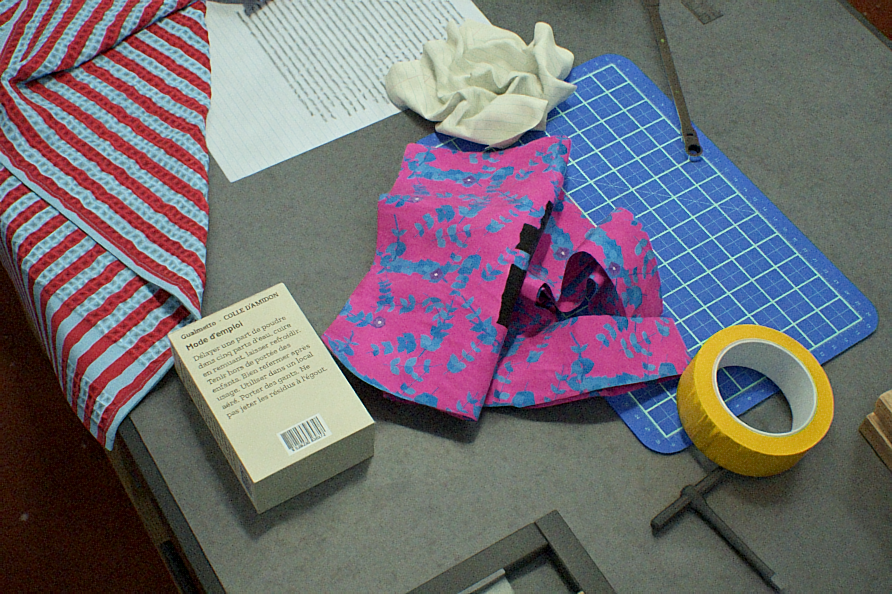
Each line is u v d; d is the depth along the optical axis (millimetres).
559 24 1238
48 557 1862
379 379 976
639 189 1124
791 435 946
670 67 1202
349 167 1126
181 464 959
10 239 1070
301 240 1079
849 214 1123
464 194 1082
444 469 967
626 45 1226
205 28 1203
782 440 943
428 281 1026
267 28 1216
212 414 932
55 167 1104
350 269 1065
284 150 1133
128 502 1916
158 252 1058
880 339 1052
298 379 946
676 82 1191
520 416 995
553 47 1180
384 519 942
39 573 1848
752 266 1083
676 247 1090
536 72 1166
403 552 928
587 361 981
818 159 1157
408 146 1137
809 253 1094
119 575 1852
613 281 999
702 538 945
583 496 960
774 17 1258
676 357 1014
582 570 910
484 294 997
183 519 937
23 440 1964
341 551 926
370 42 1212
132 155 1116
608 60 1210
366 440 944
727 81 1206
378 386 972
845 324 1055
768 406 1011
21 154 1110
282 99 1166
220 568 915
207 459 962
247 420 925
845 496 970
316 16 1228
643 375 993
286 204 1100
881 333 1055
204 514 937
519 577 922
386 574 918
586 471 972
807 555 942
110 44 1175
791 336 1045
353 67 1193
